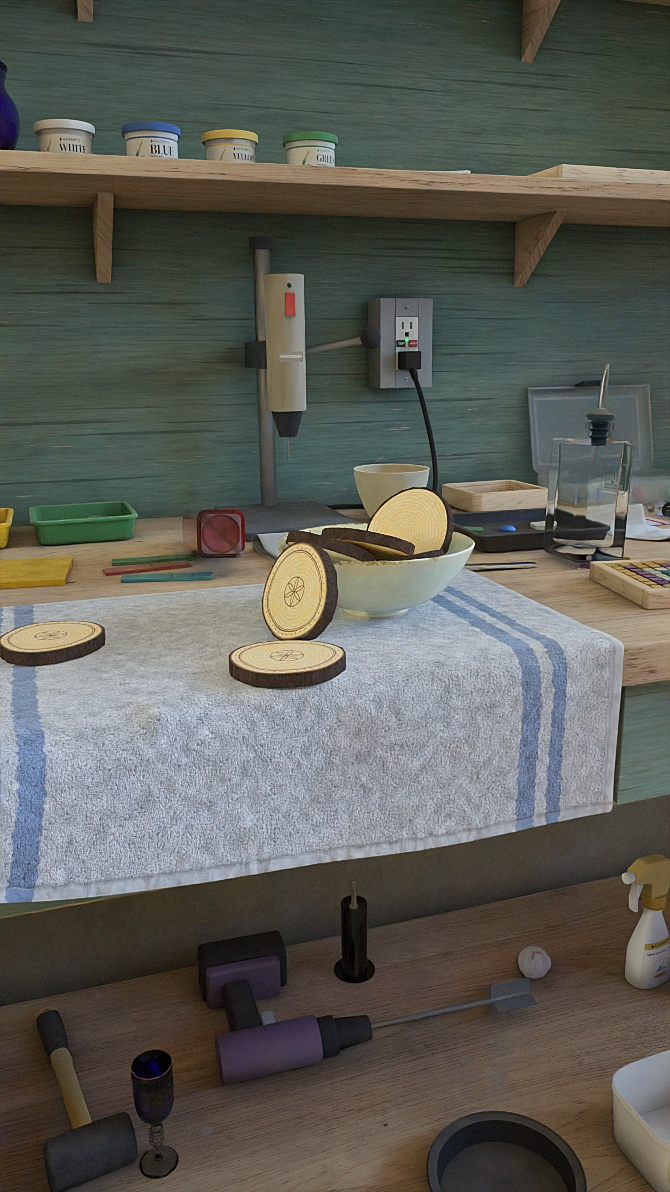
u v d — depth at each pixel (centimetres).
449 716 65.2
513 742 67.4
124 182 99.5
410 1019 129.2
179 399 125.0
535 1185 106.4
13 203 112.2
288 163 110.4
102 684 62.0
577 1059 125.8
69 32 110.7
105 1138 107.5
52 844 53.7
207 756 58.1
